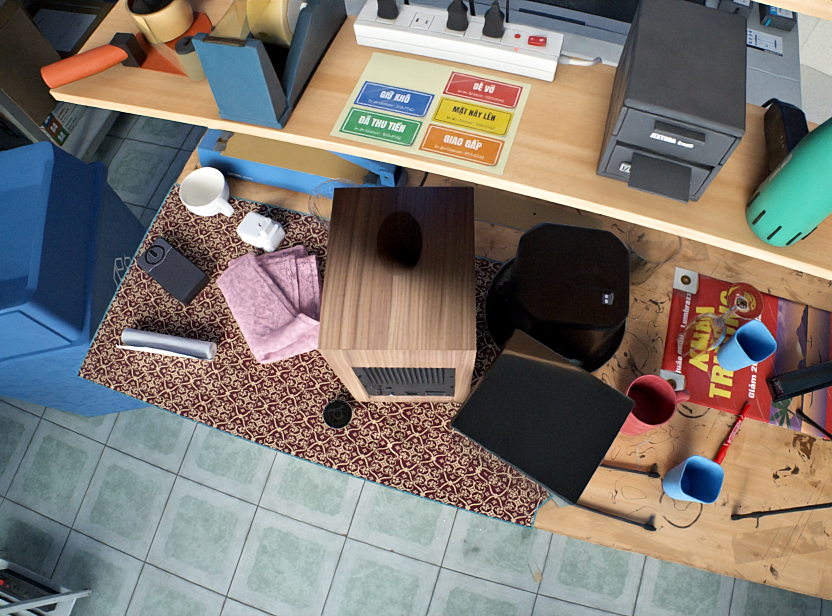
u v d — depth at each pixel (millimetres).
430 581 1560
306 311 935
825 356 915
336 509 1639
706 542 808
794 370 900
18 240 1063
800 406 883
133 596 1536
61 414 1747
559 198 603
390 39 661
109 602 1528
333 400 885
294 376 916
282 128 632
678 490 761
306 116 642
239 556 1586
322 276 982
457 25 635
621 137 532
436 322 628
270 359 910
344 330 626
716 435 870
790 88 994
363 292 642
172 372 920
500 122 633
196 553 1587
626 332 938
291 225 1022
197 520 1624
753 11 1077
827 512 817
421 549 1595
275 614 1524
